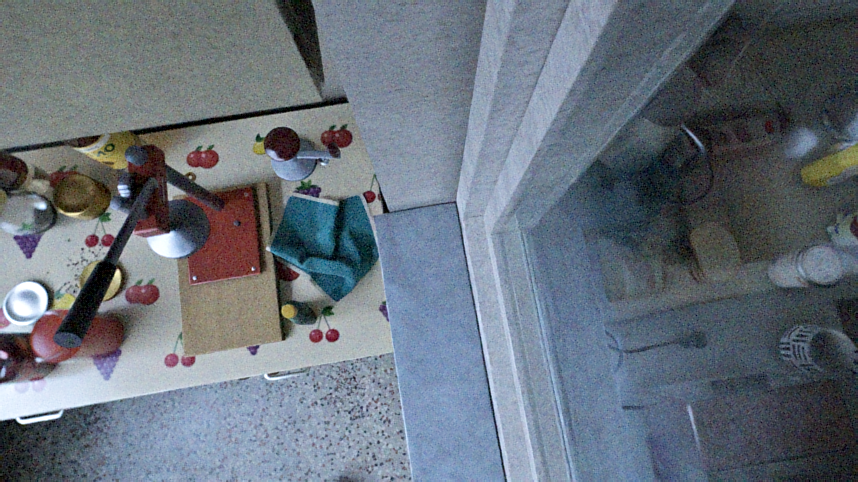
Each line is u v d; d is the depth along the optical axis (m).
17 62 0.358
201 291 0.974
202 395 1.791
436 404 0.862
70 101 0.415
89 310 0.522
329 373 1.802
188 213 0.804
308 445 1.758
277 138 0.943
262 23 0.358
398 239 0.914
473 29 0.407
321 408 1.780
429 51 0.427
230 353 0.973
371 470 1.743
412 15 0.376
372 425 1.769
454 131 0.606
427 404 0.862
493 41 0.369
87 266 0.997
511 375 0.798
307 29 0.435
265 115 1.062
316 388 1.793
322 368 1.805
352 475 1.740
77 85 0.396
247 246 0.981
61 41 0.345
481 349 0.878
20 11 0.313
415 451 0.848
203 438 1.765
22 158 1.046
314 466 1.746
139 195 0.675
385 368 1.803
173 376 0.966
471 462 0.845
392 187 0.783
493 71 0.386
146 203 0.674
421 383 0.868
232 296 0.972
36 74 0.374
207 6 0.333
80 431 1.773
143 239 1.014
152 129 1.088
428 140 0.620
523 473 0.772
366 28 0.383
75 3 0.314
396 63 0.437
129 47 0.361
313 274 0.992
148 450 1.760
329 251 0.998
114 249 0.593
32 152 1.048
